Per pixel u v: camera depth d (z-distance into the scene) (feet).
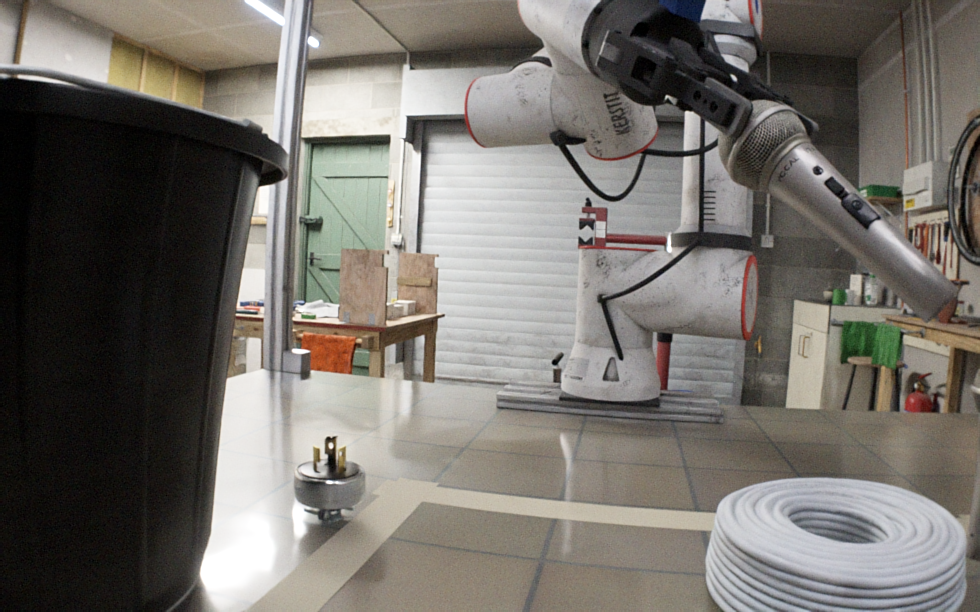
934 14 9.058
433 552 1.380
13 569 0.668
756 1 2.626
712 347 14.004
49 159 0.640
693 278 2.594
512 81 1.994
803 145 1.001
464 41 14.712
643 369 2.808
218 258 0.953
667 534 1.516
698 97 1.084
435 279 9.261
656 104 1.424
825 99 13.451
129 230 0.751
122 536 0.804
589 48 1.436
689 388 14.112
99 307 0.730
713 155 2.596
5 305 0.630
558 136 1.944
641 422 2.714
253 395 2.827
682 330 2.705
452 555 1.370
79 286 0.701
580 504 1.723
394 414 2.674
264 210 16.564
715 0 2.555
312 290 16.978
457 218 15.307
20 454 0.665
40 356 0.672
